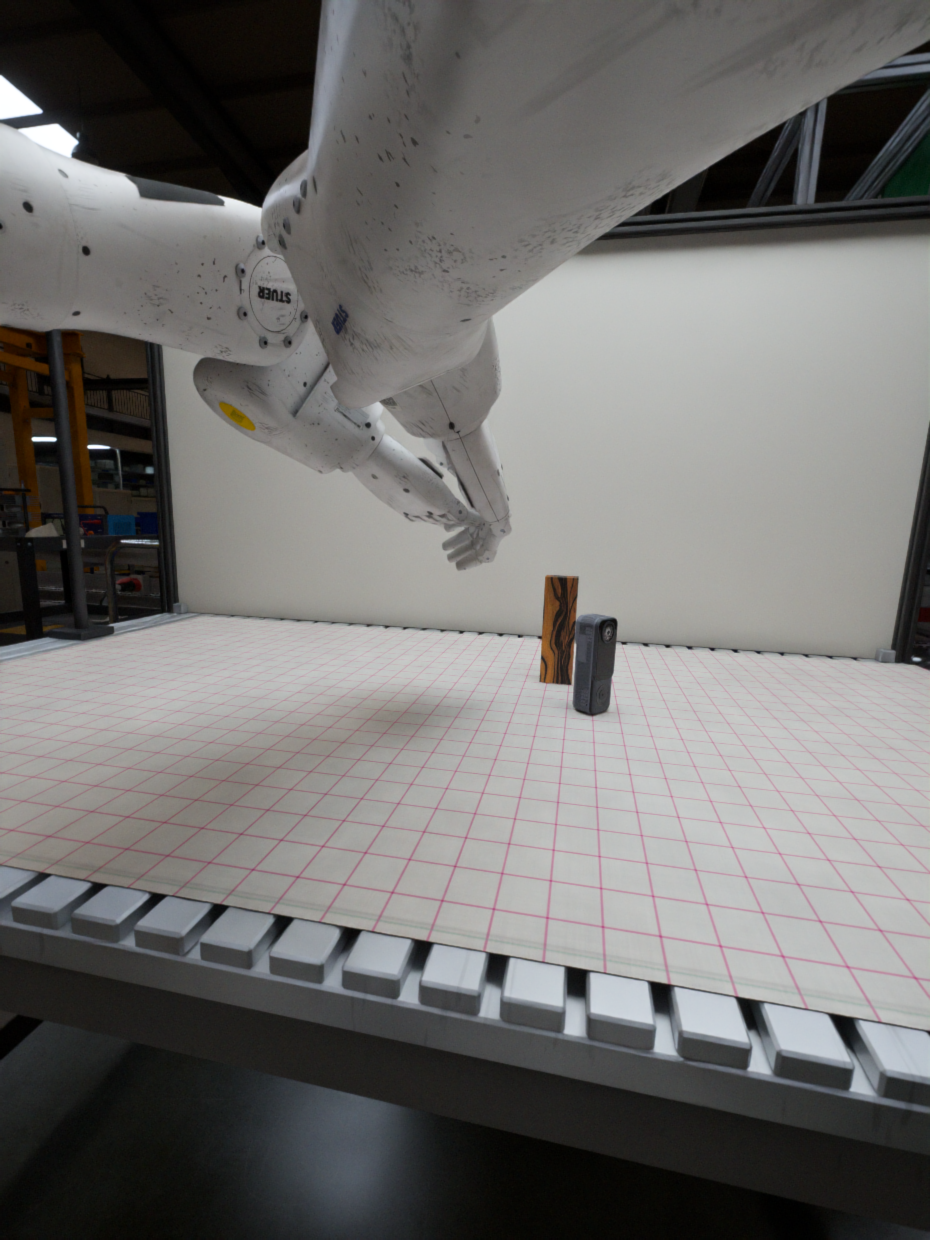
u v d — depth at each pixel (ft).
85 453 24.841
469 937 0.834
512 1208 2.472
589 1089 0.768
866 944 0.844
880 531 2.701
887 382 2.591
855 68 0.261
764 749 1.589
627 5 0.195
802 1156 0.721
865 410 2.628
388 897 0.917
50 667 2.199
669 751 1.554
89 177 0.837
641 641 3.016
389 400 1.222
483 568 3.119
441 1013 0.756
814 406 2.666
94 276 0.855
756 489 2.777
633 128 0.270
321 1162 2.626
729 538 2.840
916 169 4.715
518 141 0.282
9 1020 2.496
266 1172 2.579
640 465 2.865
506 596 3.121
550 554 3.033
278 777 1.328
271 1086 2.970
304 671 2.252
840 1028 0.747
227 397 1.260
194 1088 2.947
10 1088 2.919
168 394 3.318
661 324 2.736
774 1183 0.736
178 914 0.867
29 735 1.530
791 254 2.580
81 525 6.999
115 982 0.911
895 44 0.248
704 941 0.840
